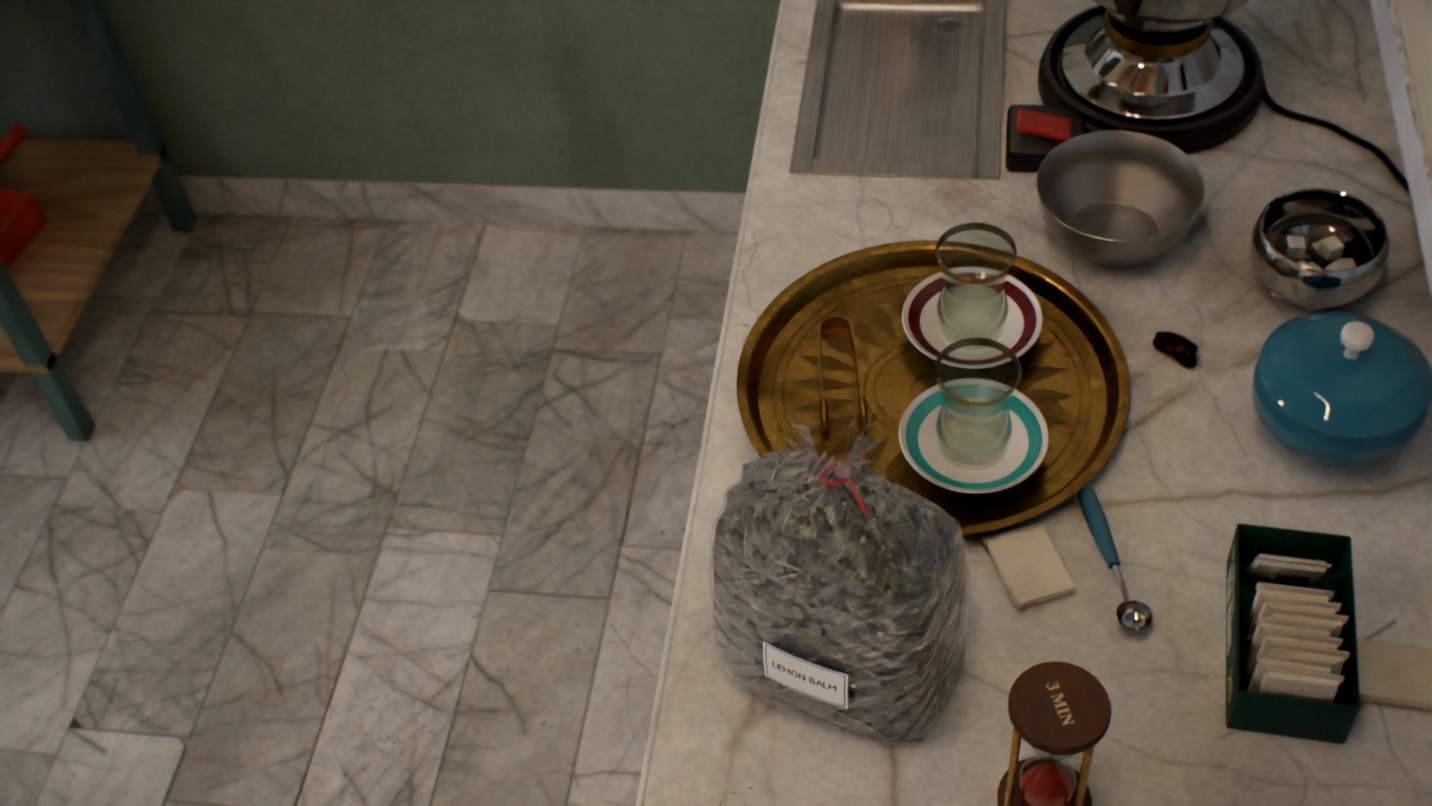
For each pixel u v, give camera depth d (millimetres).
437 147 2678
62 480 2491
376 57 2551
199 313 2709
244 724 2178
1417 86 810
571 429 2469
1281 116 1448
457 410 2515
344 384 2572
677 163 2629
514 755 2112
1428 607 1107
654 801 1062
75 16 2575
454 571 2314
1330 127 1425
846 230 1400
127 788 2129
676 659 1132
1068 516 1183
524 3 2430
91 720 2203
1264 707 1033
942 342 1293
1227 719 1056
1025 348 1263
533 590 2280
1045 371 1271
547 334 2606
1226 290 1315
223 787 2118
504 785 2084
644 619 2232
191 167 2796
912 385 1274
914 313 1302
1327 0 1550
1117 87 1434
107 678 2246
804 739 1083
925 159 1469
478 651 2221
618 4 2407
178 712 2200
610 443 2445
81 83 2683
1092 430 1229
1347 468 1189
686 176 2648
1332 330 1174
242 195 2825
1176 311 1305
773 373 1295
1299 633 1035
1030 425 1217
